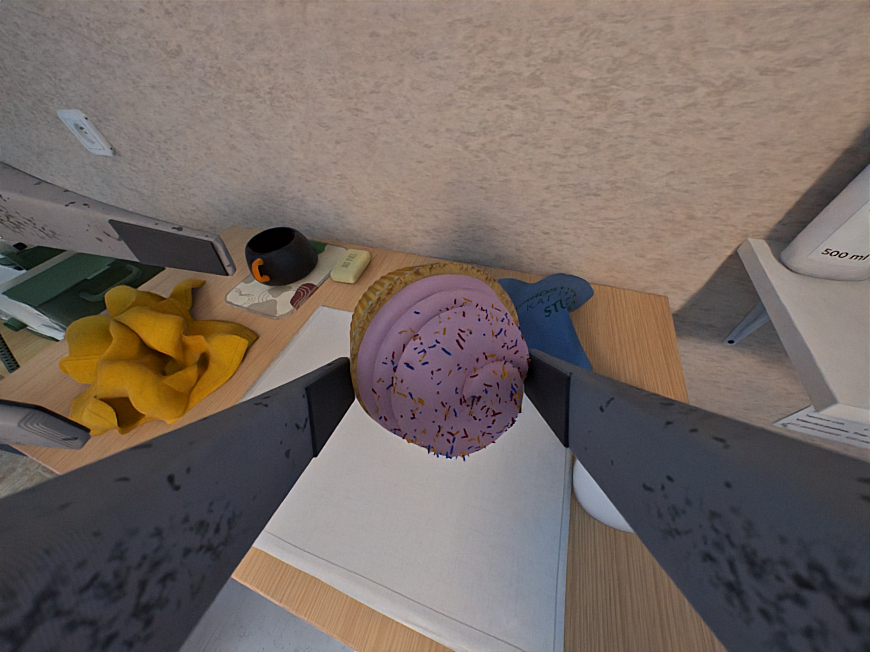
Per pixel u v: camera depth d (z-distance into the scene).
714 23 0.256
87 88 0.547
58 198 0.095
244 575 0.256
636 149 0.339
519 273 0.499
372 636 0.227
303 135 0.469
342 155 0.471
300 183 0.542
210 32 0.402
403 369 0.071
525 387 0.099
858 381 0.233
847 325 0.269
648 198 0.371
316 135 0.461
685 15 0.259
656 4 0.259
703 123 0.305
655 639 0.217
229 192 0.625
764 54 0.260
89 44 0.478
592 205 0.399
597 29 0.282
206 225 0.743
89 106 0.579
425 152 0.423
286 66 0.401
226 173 0.587
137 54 0.463
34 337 0.672
